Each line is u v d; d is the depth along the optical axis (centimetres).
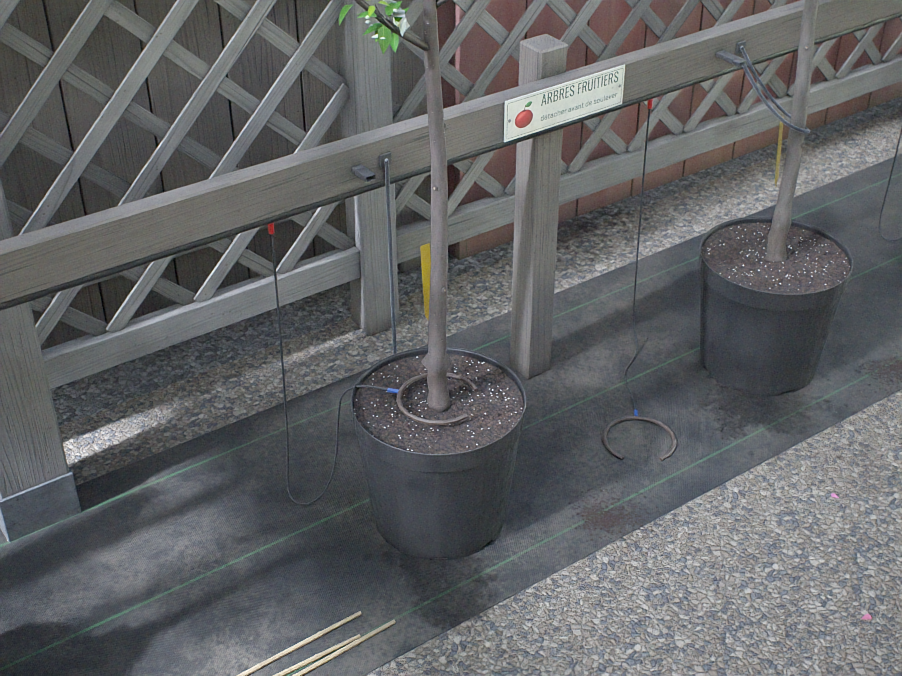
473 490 233.8
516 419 235.5
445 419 235.8
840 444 273.4
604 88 254.6
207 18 260.6
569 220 352.1
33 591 238.7
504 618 233.2
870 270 329.9
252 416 281.1
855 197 361.5
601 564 244.4
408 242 302.1
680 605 235.8
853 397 286.3
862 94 380.0
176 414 282.3
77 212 264.5
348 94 272.9
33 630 231.0
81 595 237.8
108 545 248.5
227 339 305.7
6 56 240.5
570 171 324.5
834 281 273.9
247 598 237.0
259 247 296.1
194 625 231.7
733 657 225.8
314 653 226.3
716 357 287.4
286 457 269.8
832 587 239.5
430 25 194.5
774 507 257.4
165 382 291.8
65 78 235.4
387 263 298.0
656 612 234.4
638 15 312.0
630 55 258.1
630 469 266.4
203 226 215.2
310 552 246.7
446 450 228.7
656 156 339.3
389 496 237.3
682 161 368.5
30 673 223.0
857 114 406.4
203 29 261.2
